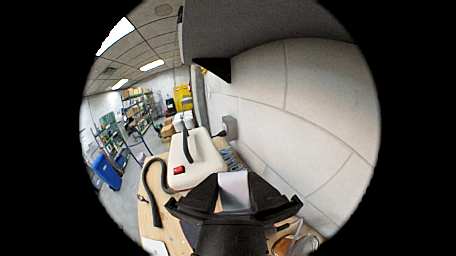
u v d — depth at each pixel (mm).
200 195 71
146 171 274
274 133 211
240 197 87
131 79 1481
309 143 117
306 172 120
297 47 71
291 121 155
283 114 171
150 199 126
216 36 106
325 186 54
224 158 435
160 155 427
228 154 461
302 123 129
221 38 118
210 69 276
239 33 97
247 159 388
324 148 81
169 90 4035
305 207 83
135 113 1695
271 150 233
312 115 104
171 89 4083
